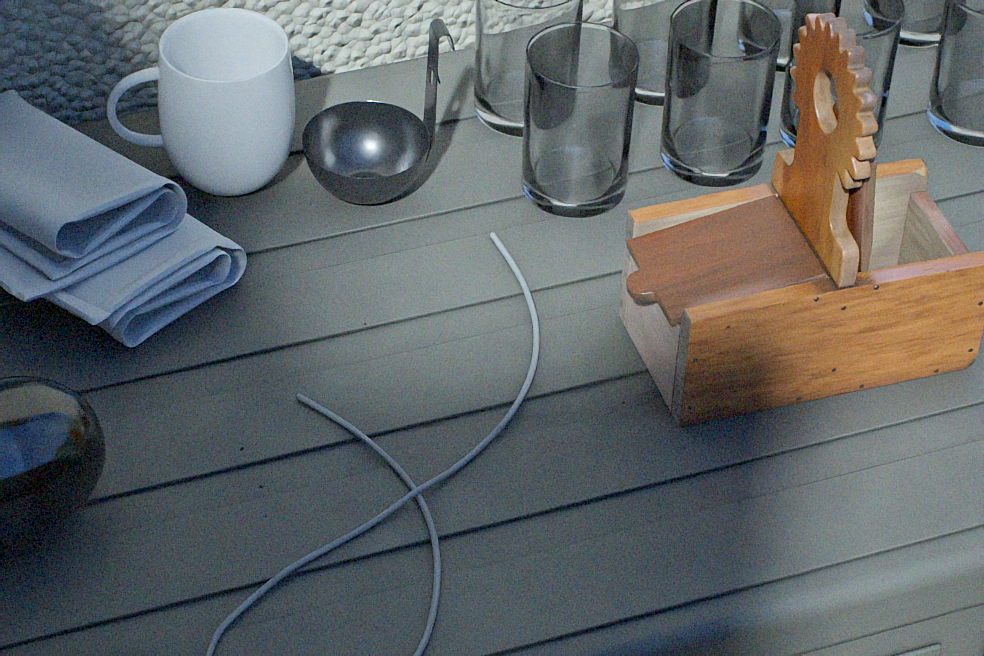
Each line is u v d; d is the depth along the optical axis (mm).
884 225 1530
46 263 1474
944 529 1401
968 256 1450
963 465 1439
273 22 1569
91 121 1661
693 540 1389
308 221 1584
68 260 1480
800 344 1441
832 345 1450
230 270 1539
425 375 1481
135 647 1323
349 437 1441
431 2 1740
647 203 1607
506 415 1455
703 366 1428
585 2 1789
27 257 1482
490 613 1345
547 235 1581
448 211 1597
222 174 1565
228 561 1367
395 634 1331
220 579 1357
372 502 1403
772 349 1436
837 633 1385
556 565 1372
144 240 1502
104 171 1520
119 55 1676
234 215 1586
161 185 1496
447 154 1639
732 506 1409
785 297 1417
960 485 1427
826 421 1463
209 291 1523
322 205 1596
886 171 1506
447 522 1393
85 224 1502
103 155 1537
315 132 1606
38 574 1355
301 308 1522
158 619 1338
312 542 1379
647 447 1442
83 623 1330
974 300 1463
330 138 1617
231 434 1440
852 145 1366
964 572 1393
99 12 1649
